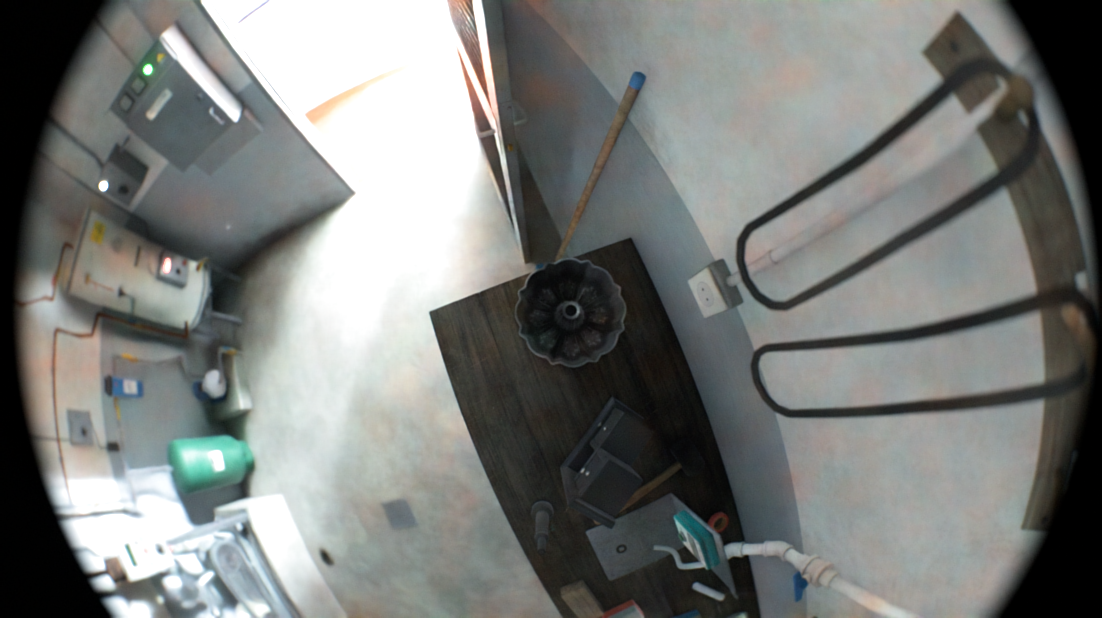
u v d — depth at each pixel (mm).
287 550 1068
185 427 975
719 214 471
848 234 242
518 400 750
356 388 1568
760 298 356
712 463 717
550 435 730
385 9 1522
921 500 137
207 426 1205
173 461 659
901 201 159
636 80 476
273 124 1002
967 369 103
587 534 660
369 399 1558
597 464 564
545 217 1860
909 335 147
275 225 1645
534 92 1168
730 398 620
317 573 1172
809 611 320
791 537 433
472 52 767
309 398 1528
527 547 651
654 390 764
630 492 511
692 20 299
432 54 2200
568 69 764
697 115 410
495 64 528
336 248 1773
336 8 1265
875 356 236
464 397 744
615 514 500
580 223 1322
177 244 1044
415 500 1430
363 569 1260
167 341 1016
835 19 124
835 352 305
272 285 1691
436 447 1518
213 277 1575
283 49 1289
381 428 1522
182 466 686
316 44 1460
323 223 1817
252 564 765
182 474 666
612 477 517
